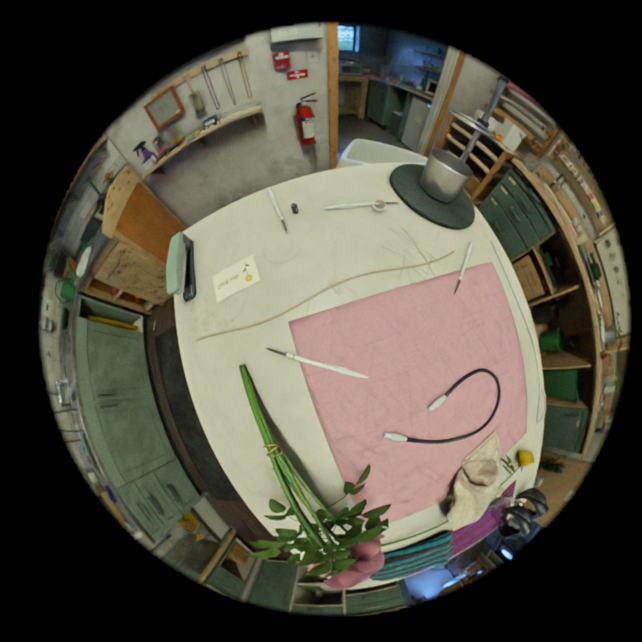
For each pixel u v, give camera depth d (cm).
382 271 28.7
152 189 64.1
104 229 29.3
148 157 35.5
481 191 100.5
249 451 23.1
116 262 49.6
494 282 28.6
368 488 21.9
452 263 29.2
